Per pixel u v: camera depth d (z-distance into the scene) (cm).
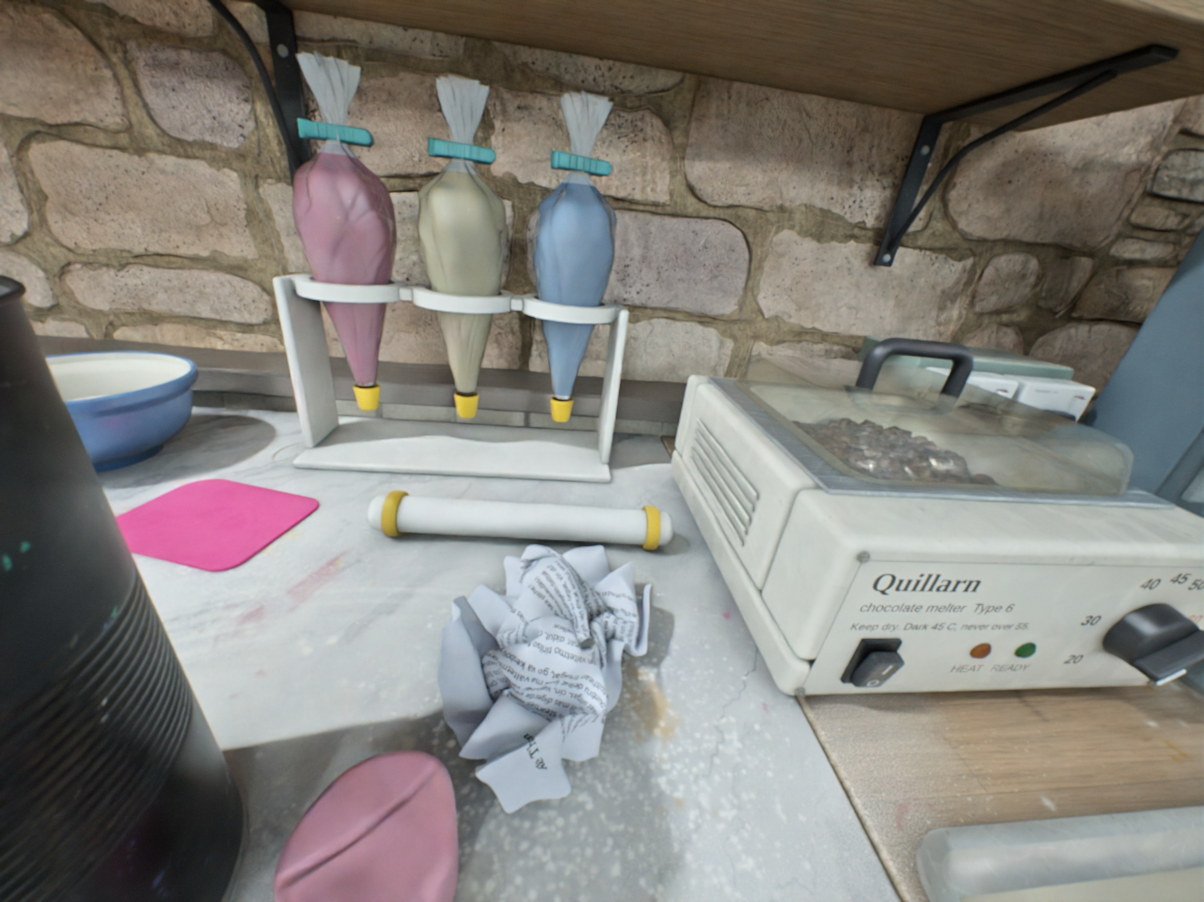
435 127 47.3
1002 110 45.0
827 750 21.7
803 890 16.5
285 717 20.3
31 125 44.2
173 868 12.2
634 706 22.6
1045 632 22.4
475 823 17.4
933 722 23.5
